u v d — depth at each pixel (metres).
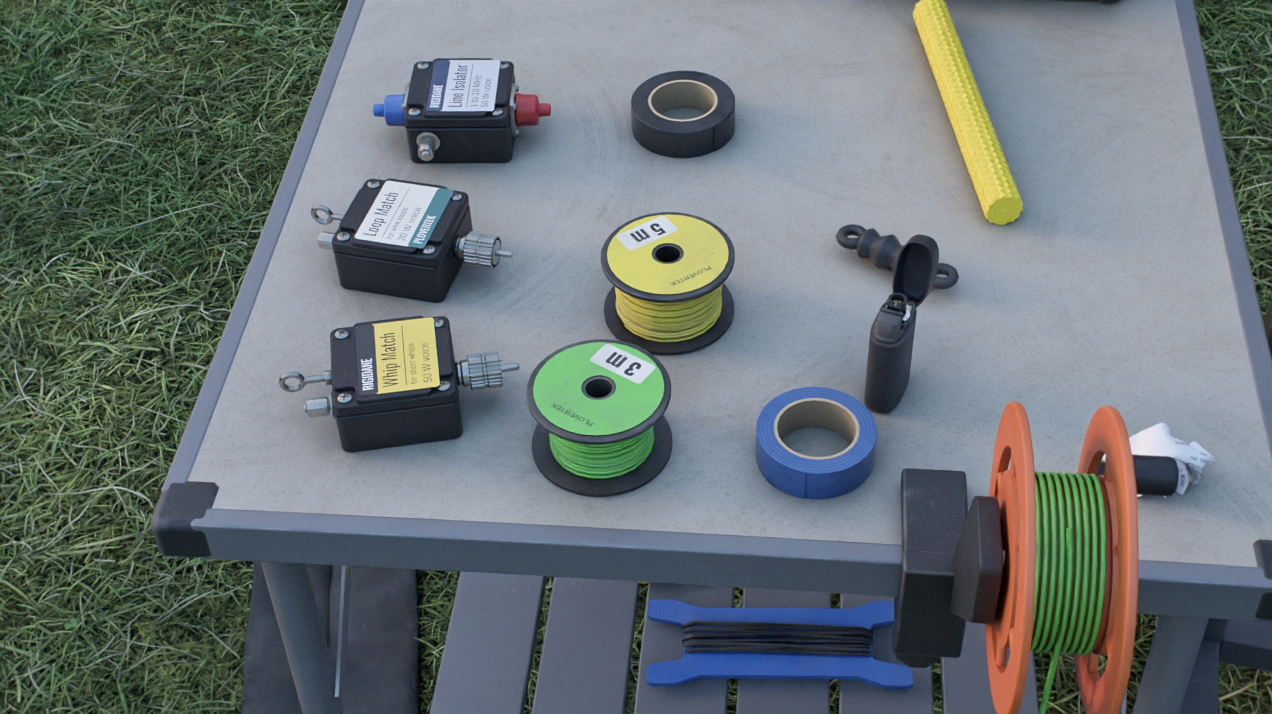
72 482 1.828
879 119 1.045
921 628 0.813
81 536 1.776
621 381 0.836
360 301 0.943
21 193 2.169
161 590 1.710
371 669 1.617
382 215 0.939
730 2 1.138
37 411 1.902
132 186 2.168
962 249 0.959
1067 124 1.035
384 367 0.855
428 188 0.954
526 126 1.050
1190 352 0.897
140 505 1.803
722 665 1.264
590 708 1.252
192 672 1.645
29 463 1.849
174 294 2.030
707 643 1.274
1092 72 1.071
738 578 0.823
